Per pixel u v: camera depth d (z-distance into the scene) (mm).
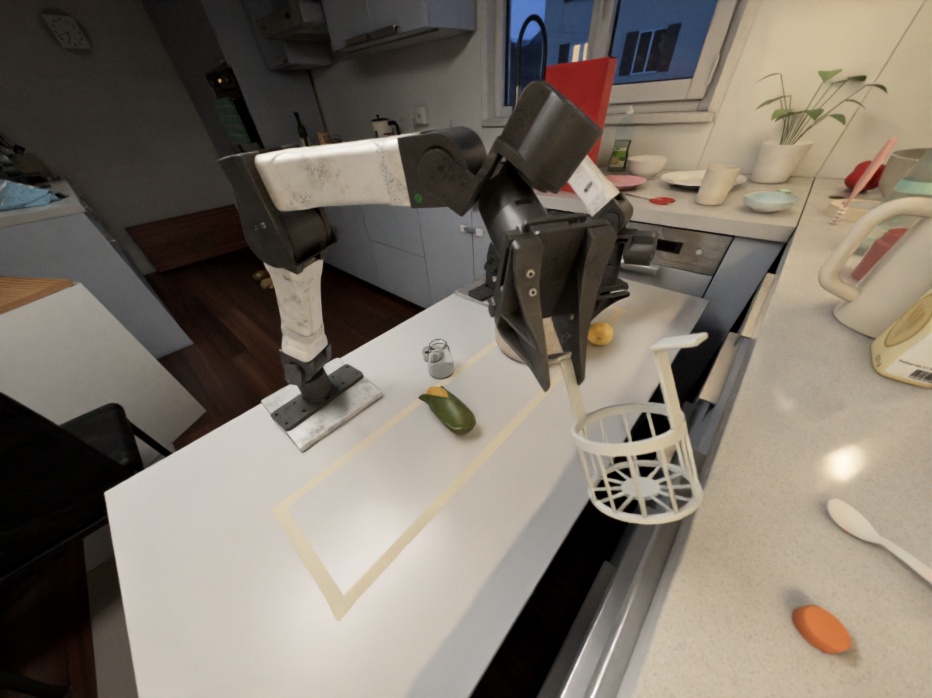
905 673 198
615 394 655
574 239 227
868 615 220
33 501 729
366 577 430
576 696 335
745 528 265
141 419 1396
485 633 378
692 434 707
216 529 494
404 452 579
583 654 359
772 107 1072
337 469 561
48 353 1110
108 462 816
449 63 1737
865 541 253
